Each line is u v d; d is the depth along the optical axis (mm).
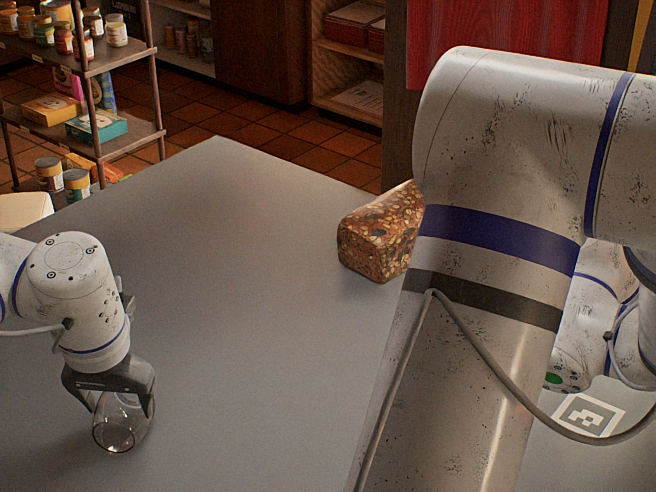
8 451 1464
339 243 1866
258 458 1449
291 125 4562
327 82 4611
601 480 1407
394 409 722
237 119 4620
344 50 4303
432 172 757
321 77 4560
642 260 790
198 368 1631
